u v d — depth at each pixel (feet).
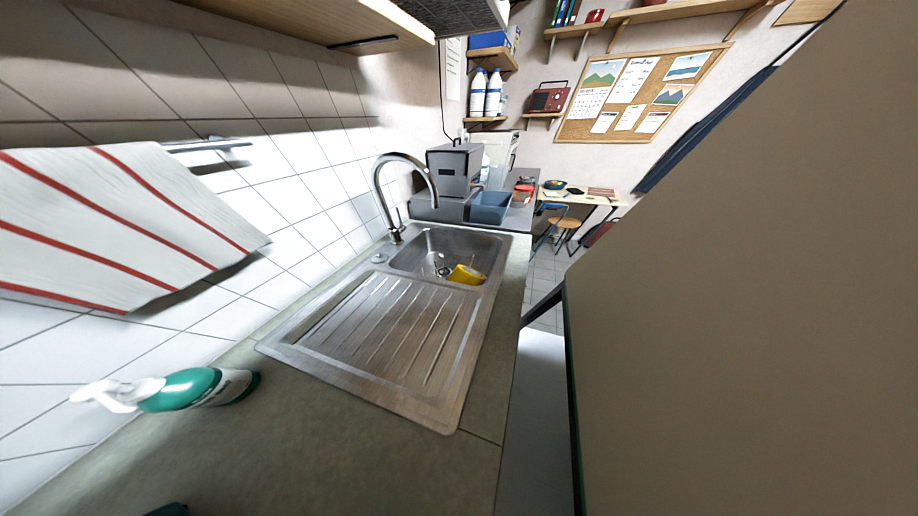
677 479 0.525
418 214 2.837
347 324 1.422
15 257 0.553
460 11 1.539
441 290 1.676
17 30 0.530
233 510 0.744
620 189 5.188
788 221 0.498
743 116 0.716
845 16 0.537
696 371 0.572
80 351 0.783
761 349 0.463
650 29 3.093
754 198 0.589
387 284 1.755
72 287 0.645
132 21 0.661
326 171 1.477
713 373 0.533
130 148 0.656
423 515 0.723
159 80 0.741
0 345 0.644
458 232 2.514
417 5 1.460
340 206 1.704
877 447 0.306
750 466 0.417
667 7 2.648
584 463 0.841
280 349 1.260
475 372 1.121
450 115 3.071
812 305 0.415
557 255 6.321
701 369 0.562
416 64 2.001
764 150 0.610
